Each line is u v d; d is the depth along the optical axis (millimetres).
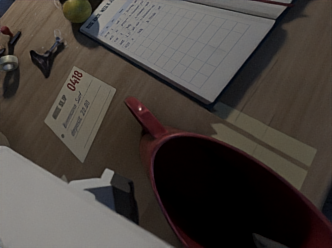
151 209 152
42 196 53
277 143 134
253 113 149
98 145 201
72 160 207
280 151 131
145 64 210
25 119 278
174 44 204
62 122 240
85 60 275
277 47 162
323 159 120
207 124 161
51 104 266
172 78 187
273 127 139
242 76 165
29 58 354
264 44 168
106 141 198
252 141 141
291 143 130
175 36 208
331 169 116
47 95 279
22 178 62
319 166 119
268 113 144
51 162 220
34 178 62
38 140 246
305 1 169
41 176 64
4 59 327
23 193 54
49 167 218
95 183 72
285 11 171
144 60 213
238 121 151
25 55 367
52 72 300
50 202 51
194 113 170
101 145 199
